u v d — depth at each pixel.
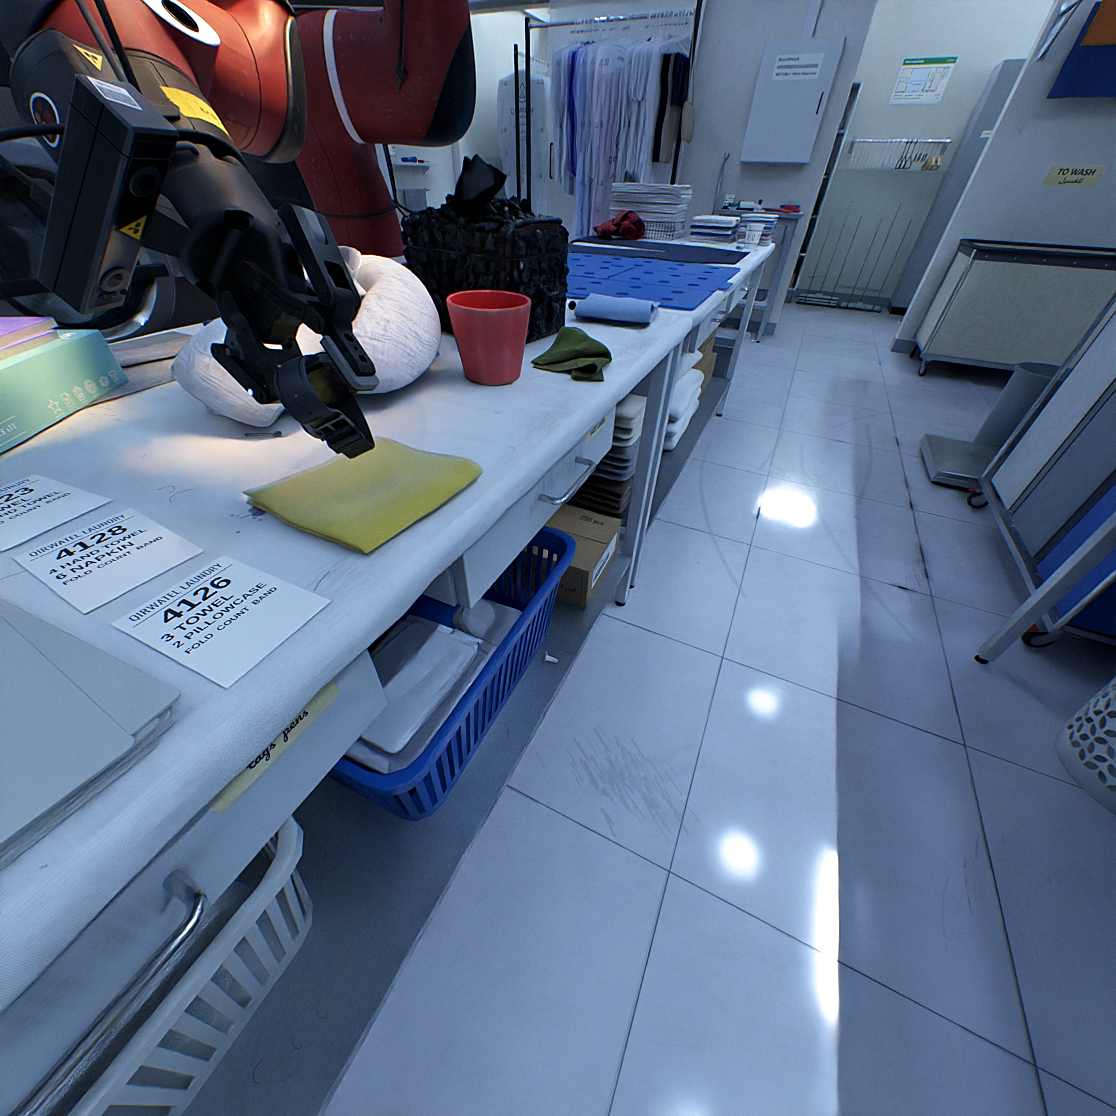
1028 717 1.208
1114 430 1.349
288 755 0.329
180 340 0.689
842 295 5.358
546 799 1.017
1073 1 2.489
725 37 3.254
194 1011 0.560
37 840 0.190
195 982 0.430
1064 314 2.883
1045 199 3.046
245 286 0.305
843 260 5.178
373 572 0.325
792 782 1.060
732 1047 0.733
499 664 0.730
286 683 0.256
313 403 0.268
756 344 3.916
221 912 0.602
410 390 0.595
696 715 1.186
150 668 0.258
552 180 4.154
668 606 1.486
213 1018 0.577
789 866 0.930
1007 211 3.147
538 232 0.684
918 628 1.441
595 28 3.461
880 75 4.315
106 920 0.244
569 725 1.155
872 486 2.116
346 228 0.799
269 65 0.365
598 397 0.595
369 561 0.334
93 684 0.235
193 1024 0.477
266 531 0.358
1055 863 0.947
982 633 1.432
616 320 0.917
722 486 2.079
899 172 4.613
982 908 0.884
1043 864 0.945
